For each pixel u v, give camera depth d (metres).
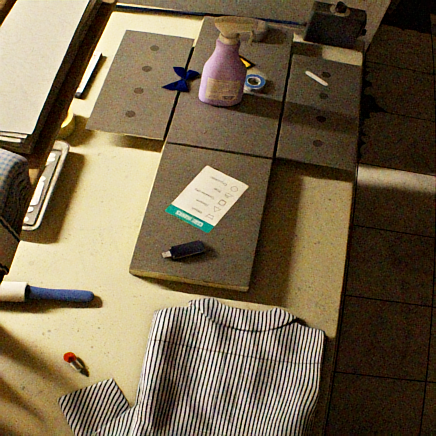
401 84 2.655
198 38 1.437
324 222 1.282
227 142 1.298
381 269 2.212
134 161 1.313
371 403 1.970
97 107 1.313
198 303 1.158
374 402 1.972
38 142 0.790
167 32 1.504
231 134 1.309
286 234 1.261
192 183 1.242
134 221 1.245
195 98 1.347
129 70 1.371
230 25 1.093
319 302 1.196
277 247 1.245
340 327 2.095
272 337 1.138
